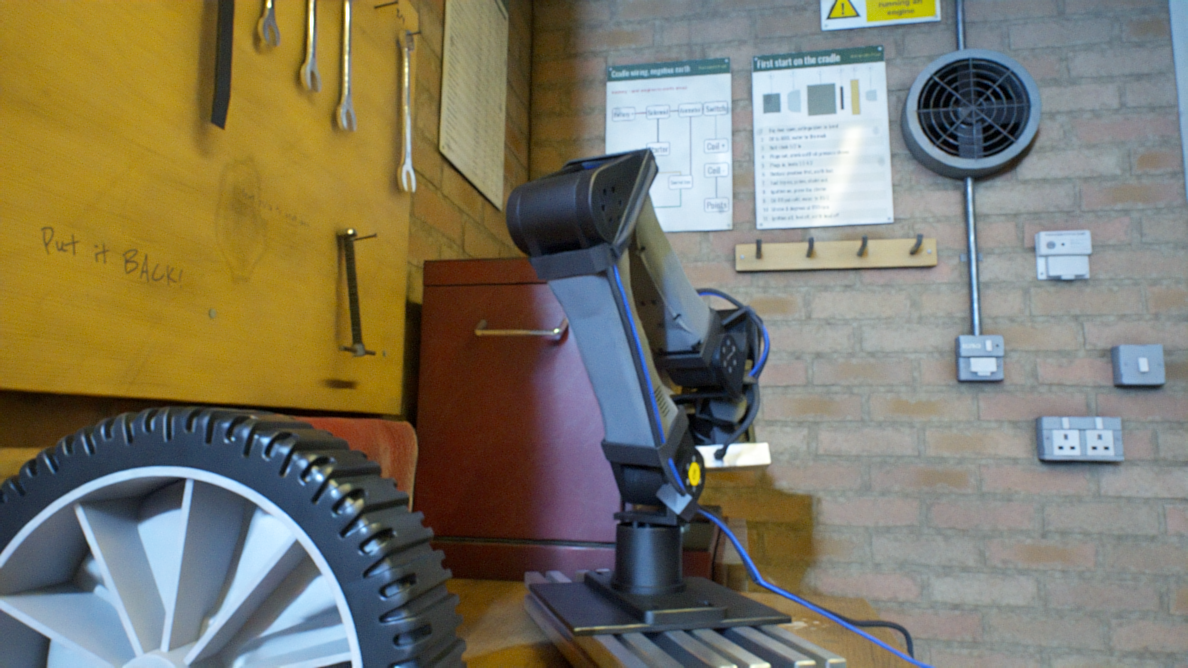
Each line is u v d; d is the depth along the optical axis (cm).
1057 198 168.1
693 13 189.0
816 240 176.4
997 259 168.8
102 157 58.4
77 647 28.2
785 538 169.0
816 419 171.1
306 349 85.6
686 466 70.9
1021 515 161.2
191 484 28.4
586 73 191.9
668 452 68.2
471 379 110.6
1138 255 163.8
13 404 54.6
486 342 111.0
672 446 69.2
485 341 111.0
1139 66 168.7
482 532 107.4
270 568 27.5
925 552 163.6
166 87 65.0
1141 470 158.3
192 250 67.9
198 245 68.7
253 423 28.1
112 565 28.8
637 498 72.8
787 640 59.6
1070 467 160.8
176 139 66.1
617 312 65.2
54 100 54.3
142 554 30.4
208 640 27.5
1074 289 165.1
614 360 66.7
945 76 175.9
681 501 68.9
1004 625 159.1
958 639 160.2
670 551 69.4
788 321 175.2
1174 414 158.5
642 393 65.3
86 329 56.8
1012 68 166.4
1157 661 153.4
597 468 105.7
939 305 169.7
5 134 50.7
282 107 81.7
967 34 176.3
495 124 162.7
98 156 58.0
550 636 73.8
